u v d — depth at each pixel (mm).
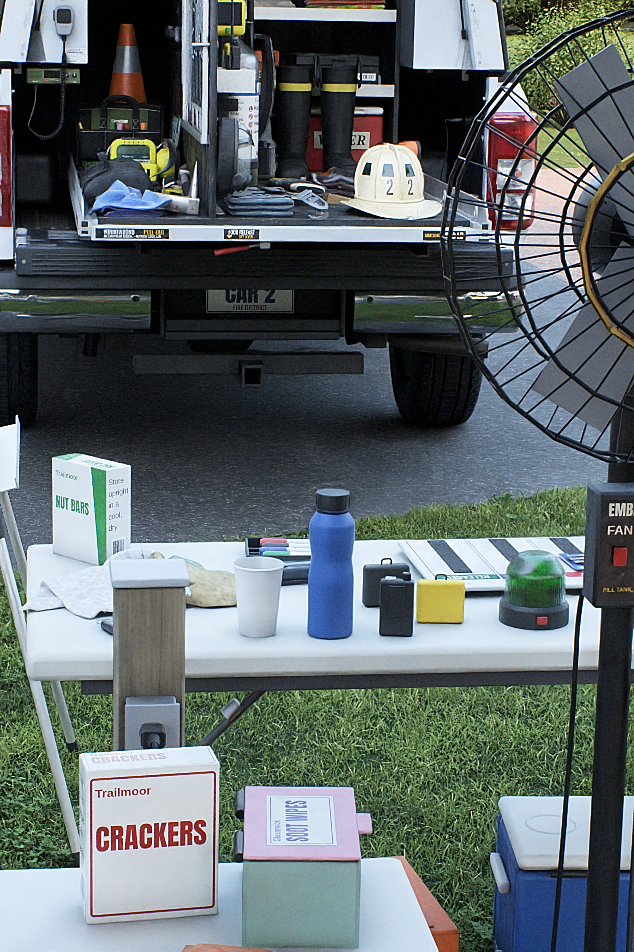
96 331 7393
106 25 9229
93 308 7325
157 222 6378
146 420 8734
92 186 6639
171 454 8105
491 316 7514
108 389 9390
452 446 8357
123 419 8744
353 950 2223
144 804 2255
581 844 3672
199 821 2273
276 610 3295
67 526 3718
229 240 6374
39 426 8569
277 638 3289
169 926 2270
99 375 9725
